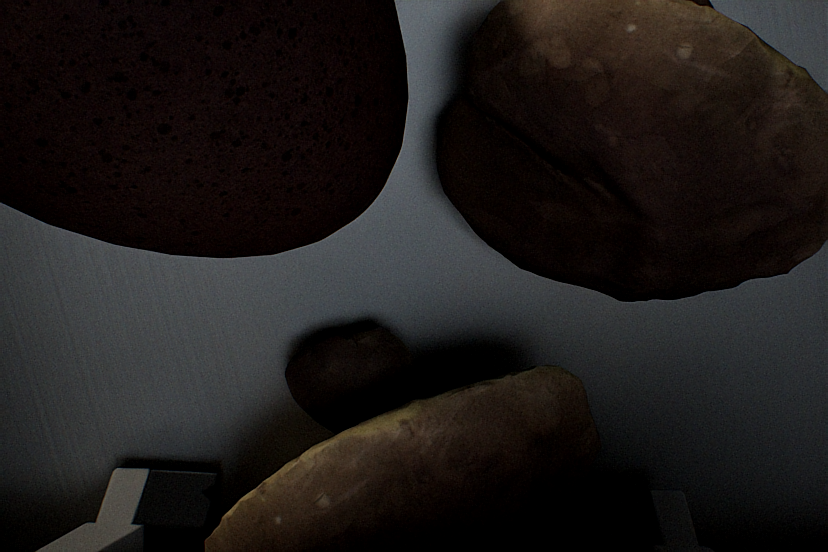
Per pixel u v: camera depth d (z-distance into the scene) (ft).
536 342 0.823
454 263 0.807
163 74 0.579
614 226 0.715
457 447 0.676
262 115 0.604
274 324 0.800
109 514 0.741
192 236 0.640
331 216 0.661
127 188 0.607
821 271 0.838
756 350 0.843
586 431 0.725
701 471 0.854
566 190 0.718
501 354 0.822
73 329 0.786
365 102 0.638
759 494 0.863
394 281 0.804
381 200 0.794
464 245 0.805
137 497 0.756
